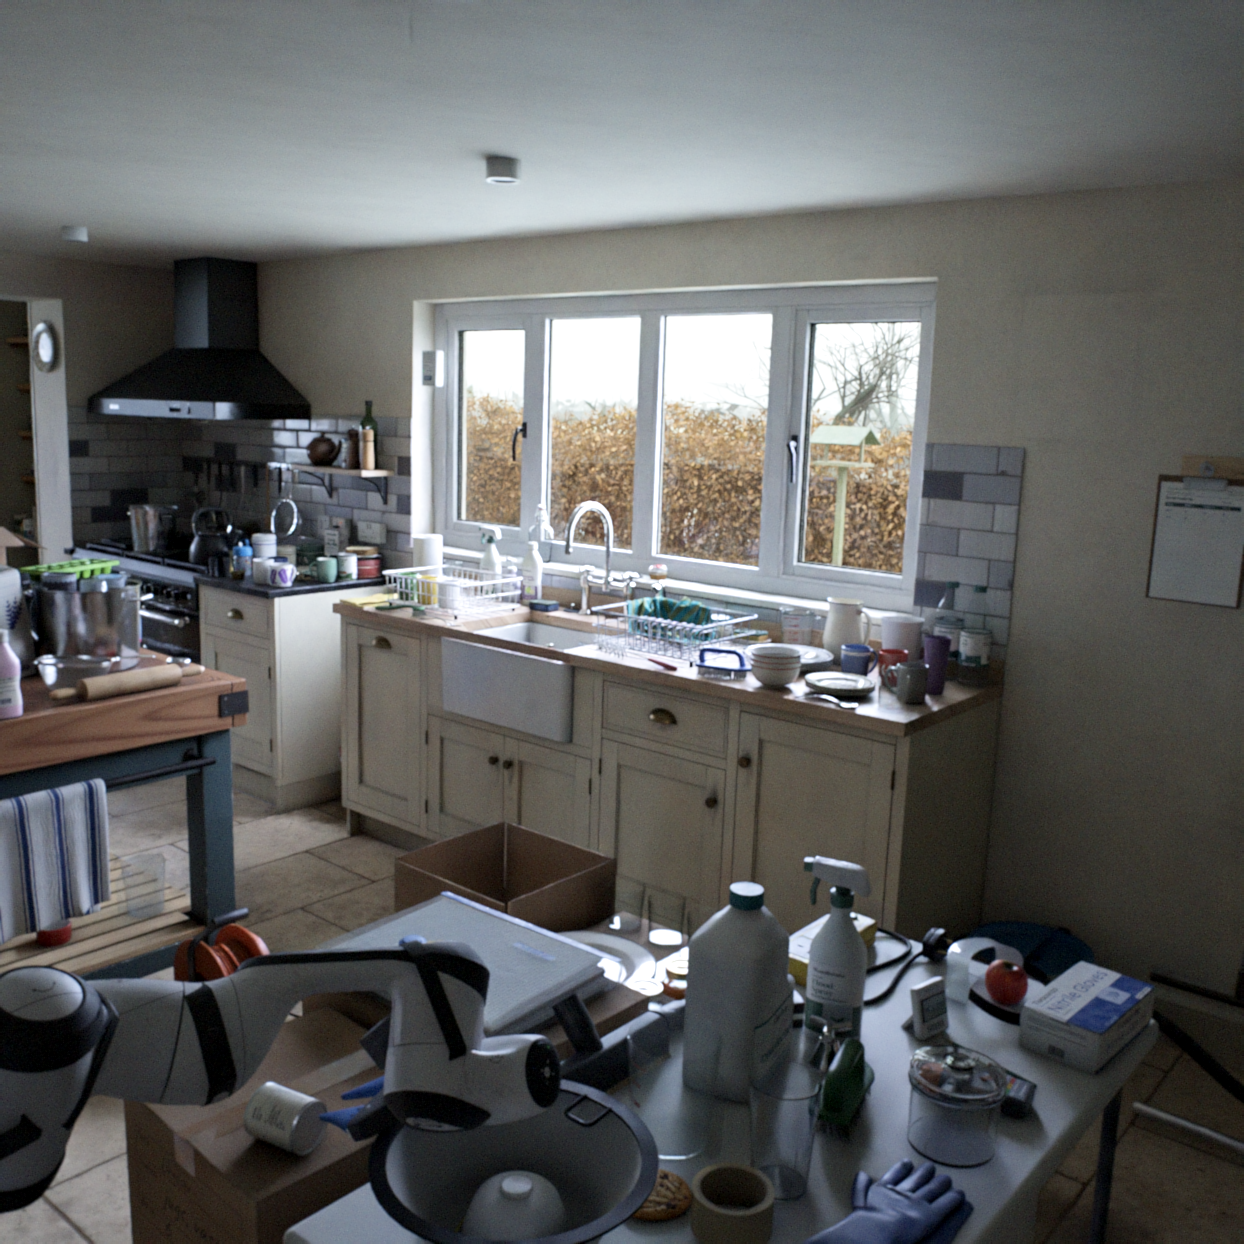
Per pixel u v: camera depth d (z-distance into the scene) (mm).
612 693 3607
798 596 3964
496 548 4857
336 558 5127
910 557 3703
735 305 3991
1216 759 3070
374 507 5136
